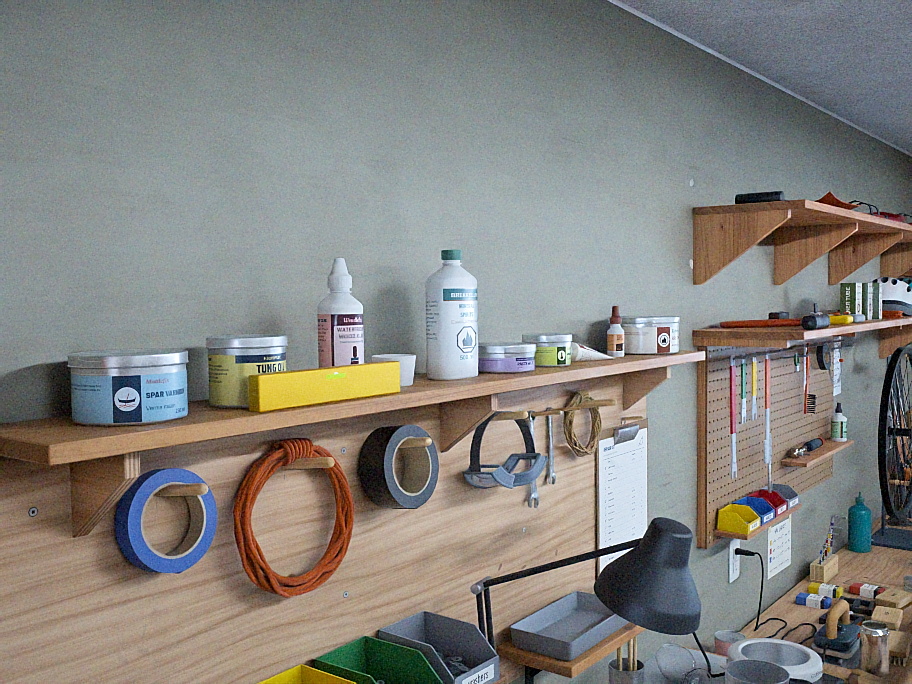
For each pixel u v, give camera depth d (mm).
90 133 973
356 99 1291
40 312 935
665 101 2084
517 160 1615
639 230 1996
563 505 1693
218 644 1075
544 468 1637
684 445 2213
